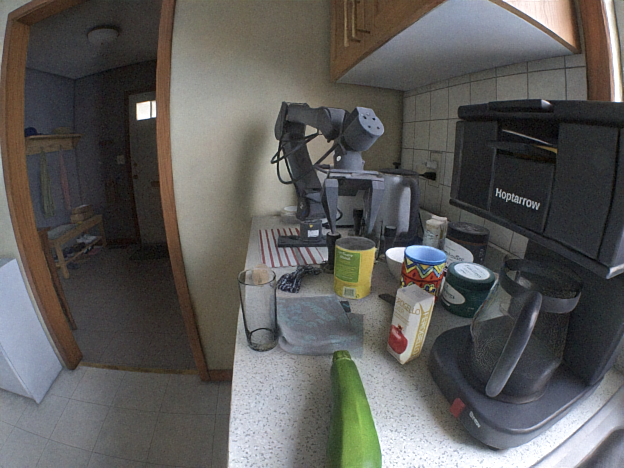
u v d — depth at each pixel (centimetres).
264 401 29.3
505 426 19.2
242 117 95.0
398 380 32.3
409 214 66.0
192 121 92.1
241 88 91.0
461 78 64.2
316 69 92.5
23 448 59.5
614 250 10.1
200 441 98.1
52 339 110.4
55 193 240.9
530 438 18.3
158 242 341.3
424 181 93.5
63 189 251.5
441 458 20.8
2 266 81.2
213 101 90.9
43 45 125.1
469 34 37.1
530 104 14.1
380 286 56.7
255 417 27.0
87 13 112.8
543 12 23.1
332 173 52.4
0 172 76.3
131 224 326.6
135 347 152.0
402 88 94.2
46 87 188.5
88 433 84.9
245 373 33.6
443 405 27.5
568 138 12.7
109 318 176.9
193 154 96.6
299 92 95.0
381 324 44.2
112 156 290.8
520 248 52.2
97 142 279.4
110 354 141.2
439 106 77.9
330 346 38.9
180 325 180.2
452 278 45.2
